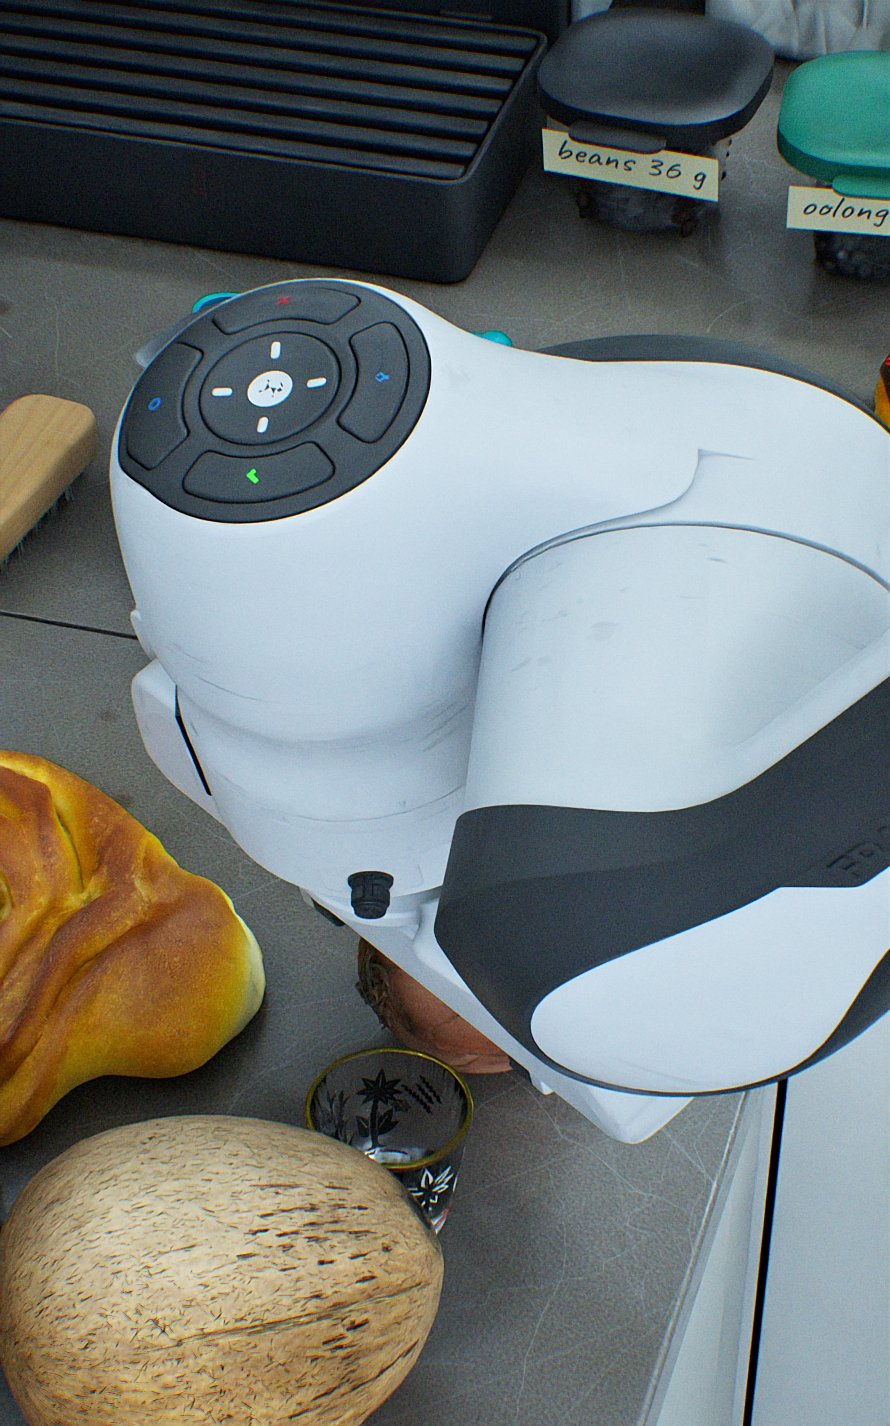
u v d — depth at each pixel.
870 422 0.685
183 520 0.640
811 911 0.599
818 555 0.655
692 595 0.643
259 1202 0.785
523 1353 0.867
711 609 0.641
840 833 0.577
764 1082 0.657
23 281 1.265
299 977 0.975
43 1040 0.916
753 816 0.585
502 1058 0.910
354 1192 0.804
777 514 0.655
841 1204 1.264
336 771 0.719
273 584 0.645
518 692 0.651
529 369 0.659
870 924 0.604
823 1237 1.285
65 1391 0.775
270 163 1.235
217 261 1.274
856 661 0.573
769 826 0.583
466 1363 0.864
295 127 1.251
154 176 1.257
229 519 0.634
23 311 1.249
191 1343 0.765
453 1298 0.881
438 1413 0.852
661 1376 0.865
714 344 0.692
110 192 1.270
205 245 1.277
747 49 1.250
